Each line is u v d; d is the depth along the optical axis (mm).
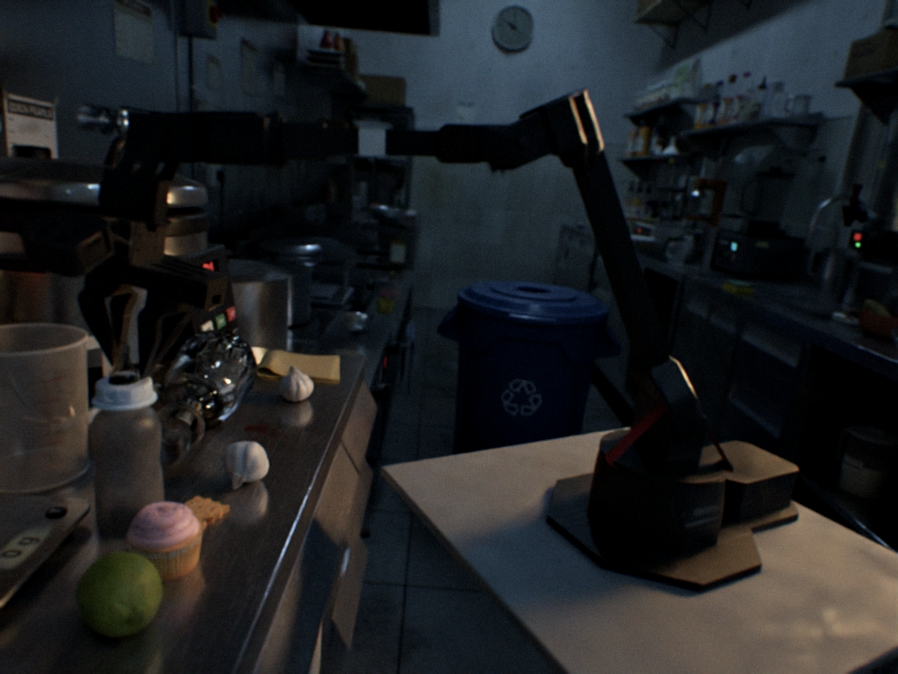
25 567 507
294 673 555
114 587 447
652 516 592
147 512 533
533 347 2211
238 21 2375
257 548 588
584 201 578
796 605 549
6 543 535
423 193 5281
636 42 4961
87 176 831
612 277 591
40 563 518
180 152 508
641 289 569
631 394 3079
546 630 492
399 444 2733
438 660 1540
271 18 2801
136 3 1589
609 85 5046
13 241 814
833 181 2557
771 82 2813
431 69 5025
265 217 2967
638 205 4581
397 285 3105
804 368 1642
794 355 1710
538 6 4899
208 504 643
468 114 5111
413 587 1802
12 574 497
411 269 3683
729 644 494
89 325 556
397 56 5002
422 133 519
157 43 1723
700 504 587
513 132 495
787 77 2970
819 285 2350
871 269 2250
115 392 554
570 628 496
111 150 882
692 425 576
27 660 439
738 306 2020
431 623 1664
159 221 538
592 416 3264
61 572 532
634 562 576
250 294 1290
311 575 664
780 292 2416
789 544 646
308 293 1788
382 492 2316
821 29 2728
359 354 1567
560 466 779
